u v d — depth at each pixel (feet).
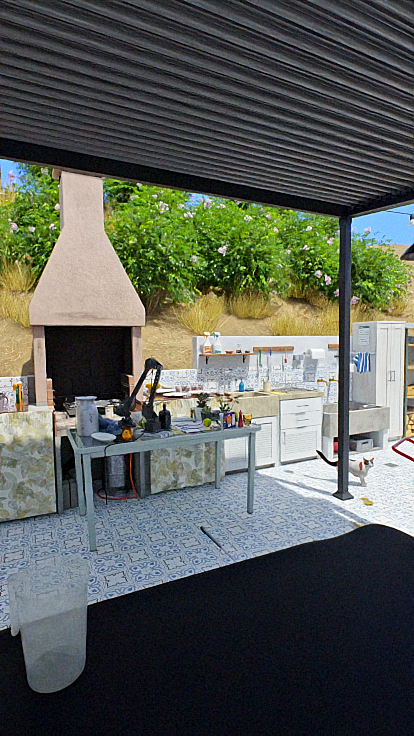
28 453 10.410
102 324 12.476
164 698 2.575
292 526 10.031
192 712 2.474
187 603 3.522
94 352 13.983
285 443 14.994
